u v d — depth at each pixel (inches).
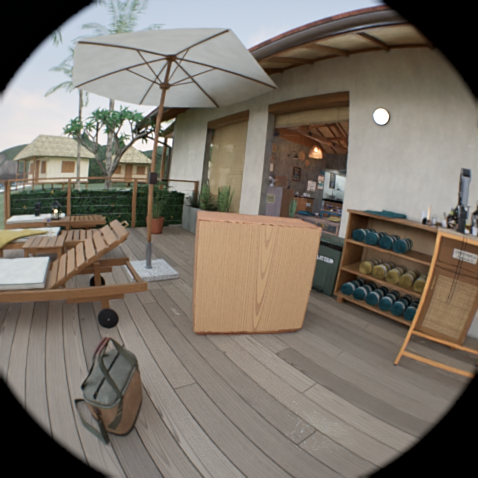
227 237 59.42
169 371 48.20
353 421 34.15
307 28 63.29
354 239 87.13
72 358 43.07
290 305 66.63
